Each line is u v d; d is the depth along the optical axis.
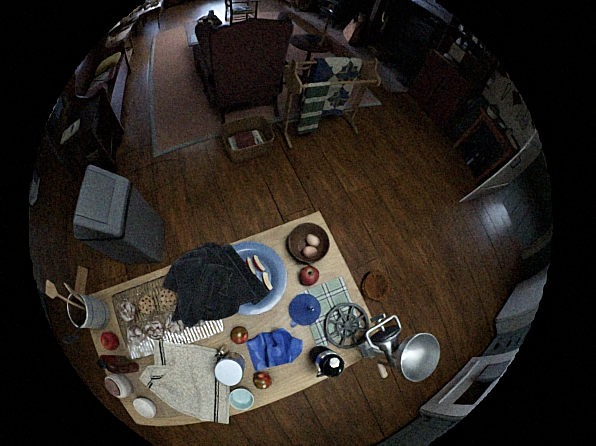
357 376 1.444
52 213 1.543
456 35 1.751
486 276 1.897
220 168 1.970
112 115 1.739
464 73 2.027
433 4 1.570
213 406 0.608
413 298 1.728
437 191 2.211
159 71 2.480
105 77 1.747
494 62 1.317
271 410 1.292
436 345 0.483
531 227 2.373
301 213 1.898
